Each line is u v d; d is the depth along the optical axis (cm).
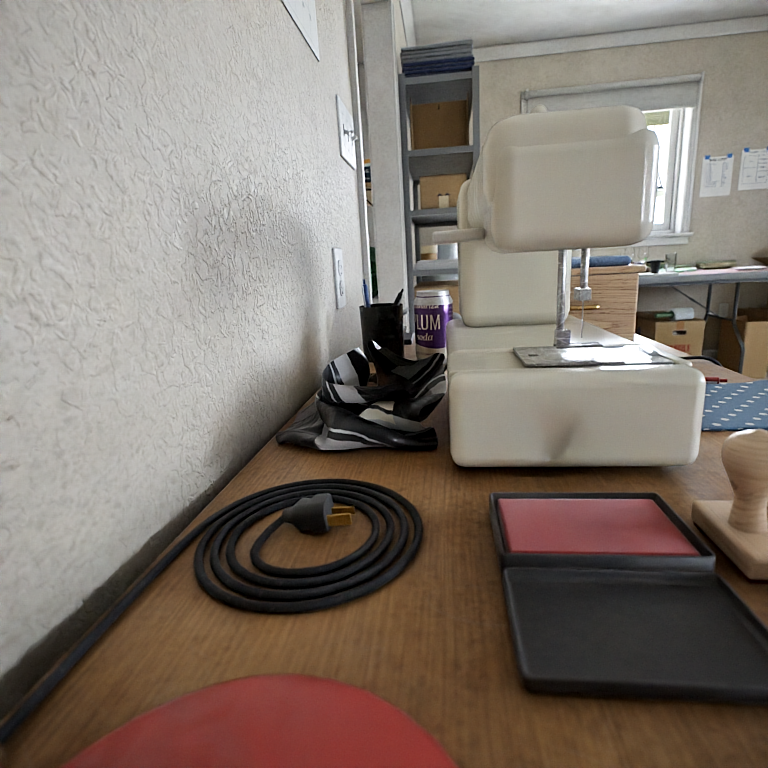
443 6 291.7
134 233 31.6
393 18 216.5
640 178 32.4
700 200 364.8
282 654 21.9
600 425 35.9
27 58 23.7
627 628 21.8
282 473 41.3
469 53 224.0
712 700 18.2
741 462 25.1
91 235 27.7
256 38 54.0
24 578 22.7
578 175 32.7
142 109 32.8
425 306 78.1
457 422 37.3
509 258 58.7
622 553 25.5
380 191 231.8
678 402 34.8
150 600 26.1
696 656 20.1
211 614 24.7
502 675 20.1
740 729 17.3
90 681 21.0
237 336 46.9
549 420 36.3
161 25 35.4
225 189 45.2
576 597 24.0
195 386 38.8
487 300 60.3
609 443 36.2
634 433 35.8
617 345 45.3
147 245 33.0
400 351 85.7
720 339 351.5
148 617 24.8
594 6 302.3
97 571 27.5
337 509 32.7
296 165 67.7
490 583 25.8
